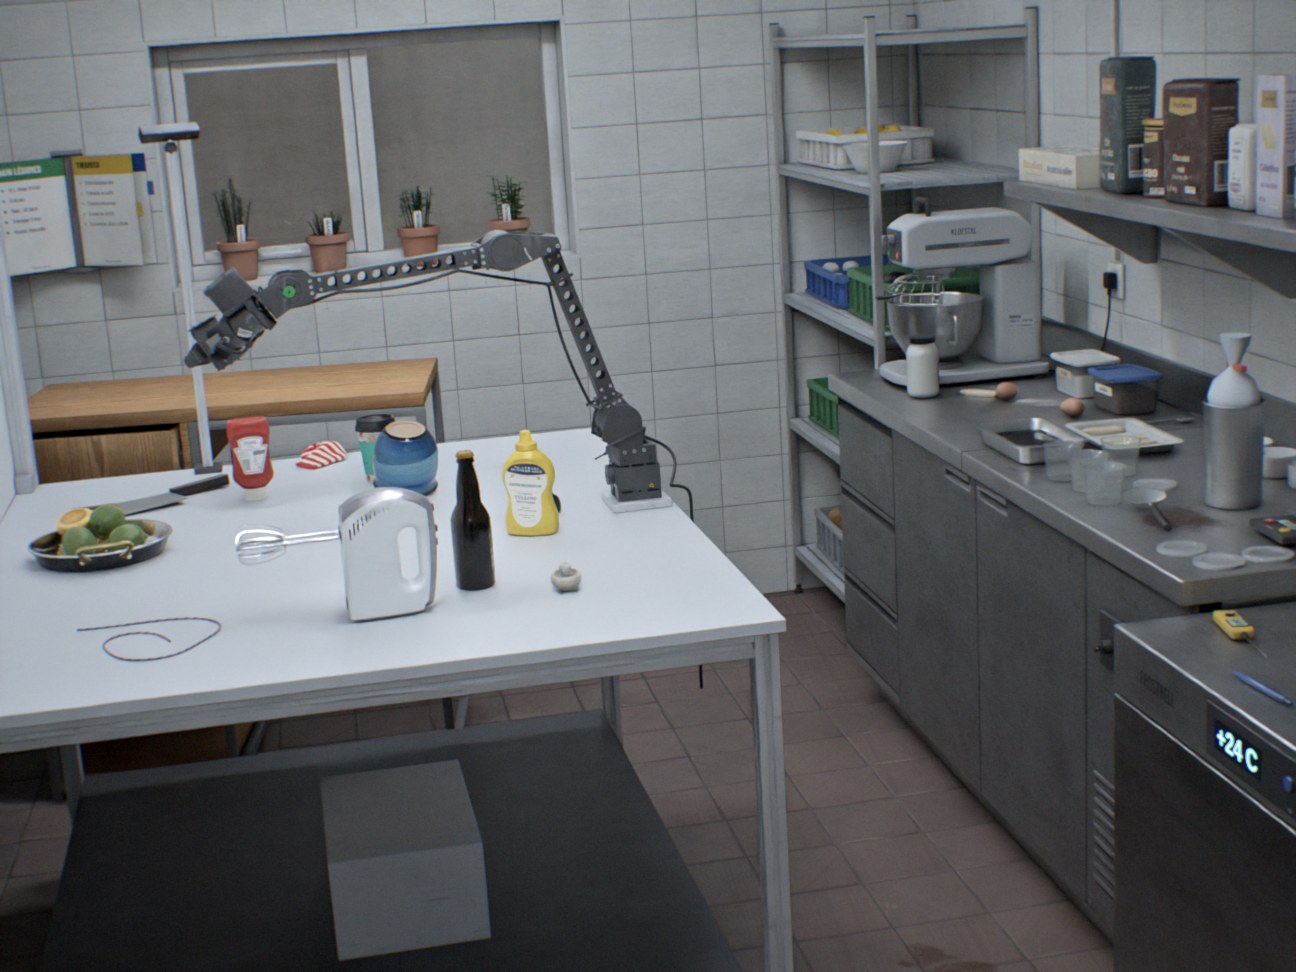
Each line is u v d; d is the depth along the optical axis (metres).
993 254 4.533
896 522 4.426
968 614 3.979
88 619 3.005
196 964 3.265
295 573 3.200
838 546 5.602
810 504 5.948
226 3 5.276
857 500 4.800
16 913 4.026
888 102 5.706
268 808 3.931
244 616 2.970
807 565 5.797
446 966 3.206
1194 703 2.619
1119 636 2.853
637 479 3.482
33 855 4.321
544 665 2.737
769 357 5.814
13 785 4.759
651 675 5.290
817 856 4.069
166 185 5.454
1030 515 3.563
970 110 5.268
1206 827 2.620
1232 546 3.065
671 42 5.540
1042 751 3.626
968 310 4.512
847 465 4.798
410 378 4.628
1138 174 3.680
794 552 5.938
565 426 5.739
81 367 5.424
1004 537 3.715
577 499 3.594
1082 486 3.513
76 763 4.121
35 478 3.976
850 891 3.896
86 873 3.664
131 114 5.294
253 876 3.606
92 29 5.223
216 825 3.859
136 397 4.608
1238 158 3.262
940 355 4.553
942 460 4.046
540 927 3.327
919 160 5.282
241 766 4.175
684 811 4.351
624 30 5.506
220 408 4.427
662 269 5.688
